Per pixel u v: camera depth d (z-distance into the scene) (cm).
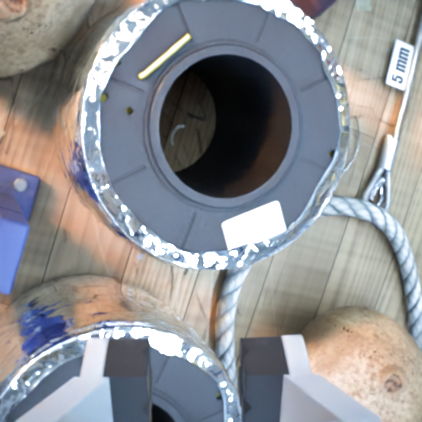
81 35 36.5
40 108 36.5
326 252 44.3
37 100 36.4
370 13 42.3
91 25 36.6
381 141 44.3
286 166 31.1
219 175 35.4
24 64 30.7
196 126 39.8
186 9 28.5
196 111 39.6
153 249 29.9
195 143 39.9
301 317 44.6
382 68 43.3
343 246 44.7
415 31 43.7
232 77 34.7
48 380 29.3
